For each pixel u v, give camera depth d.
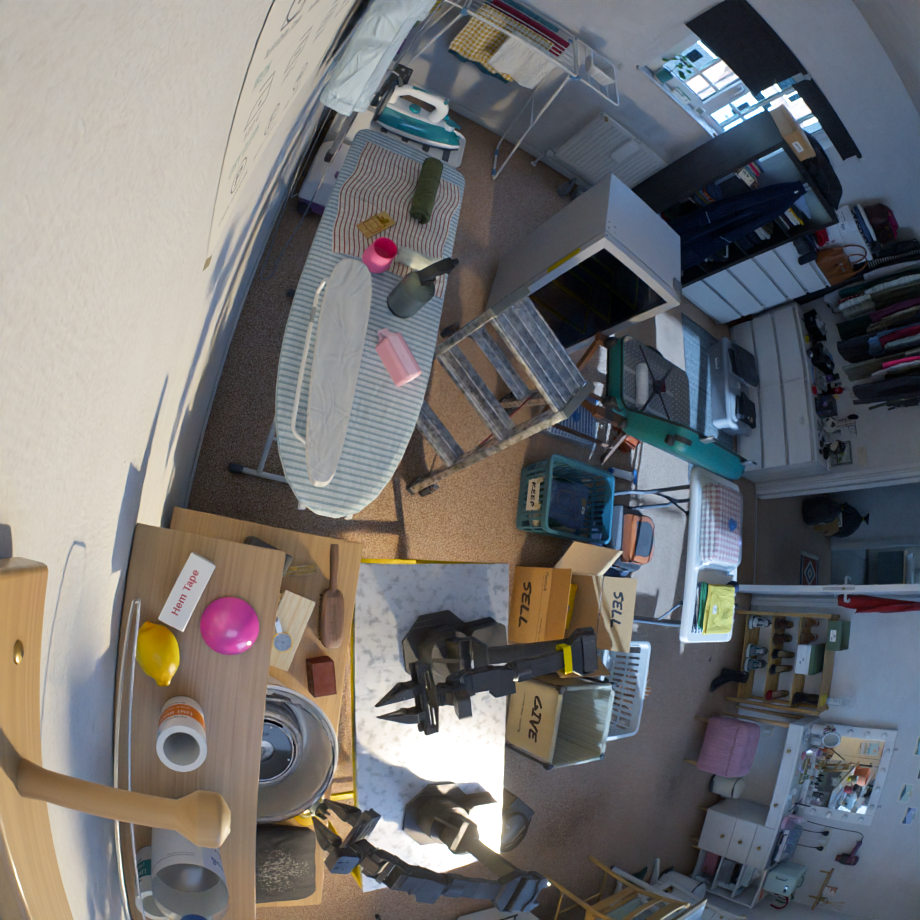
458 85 2.229
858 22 0.849
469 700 0.806
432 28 1.818
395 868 0.694
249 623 0.505
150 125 0.137
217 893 0.347
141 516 0.513
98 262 0.156
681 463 3.086
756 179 2.179
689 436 1.593
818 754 2.457
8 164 0.060
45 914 0.079
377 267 1.024
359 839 0.729
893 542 4.067
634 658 2.656
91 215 0.128
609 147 2.444
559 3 1.548
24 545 0.150
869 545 4.344
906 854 1.538
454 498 2.136
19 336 0.108
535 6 1.595
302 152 1.693
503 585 1.363
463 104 2.376
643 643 2.325
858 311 2.718
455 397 2.195
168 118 0.152
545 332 1.496
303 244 1.879
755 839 2.429
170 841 0.348
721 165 2.066
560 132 2.493
